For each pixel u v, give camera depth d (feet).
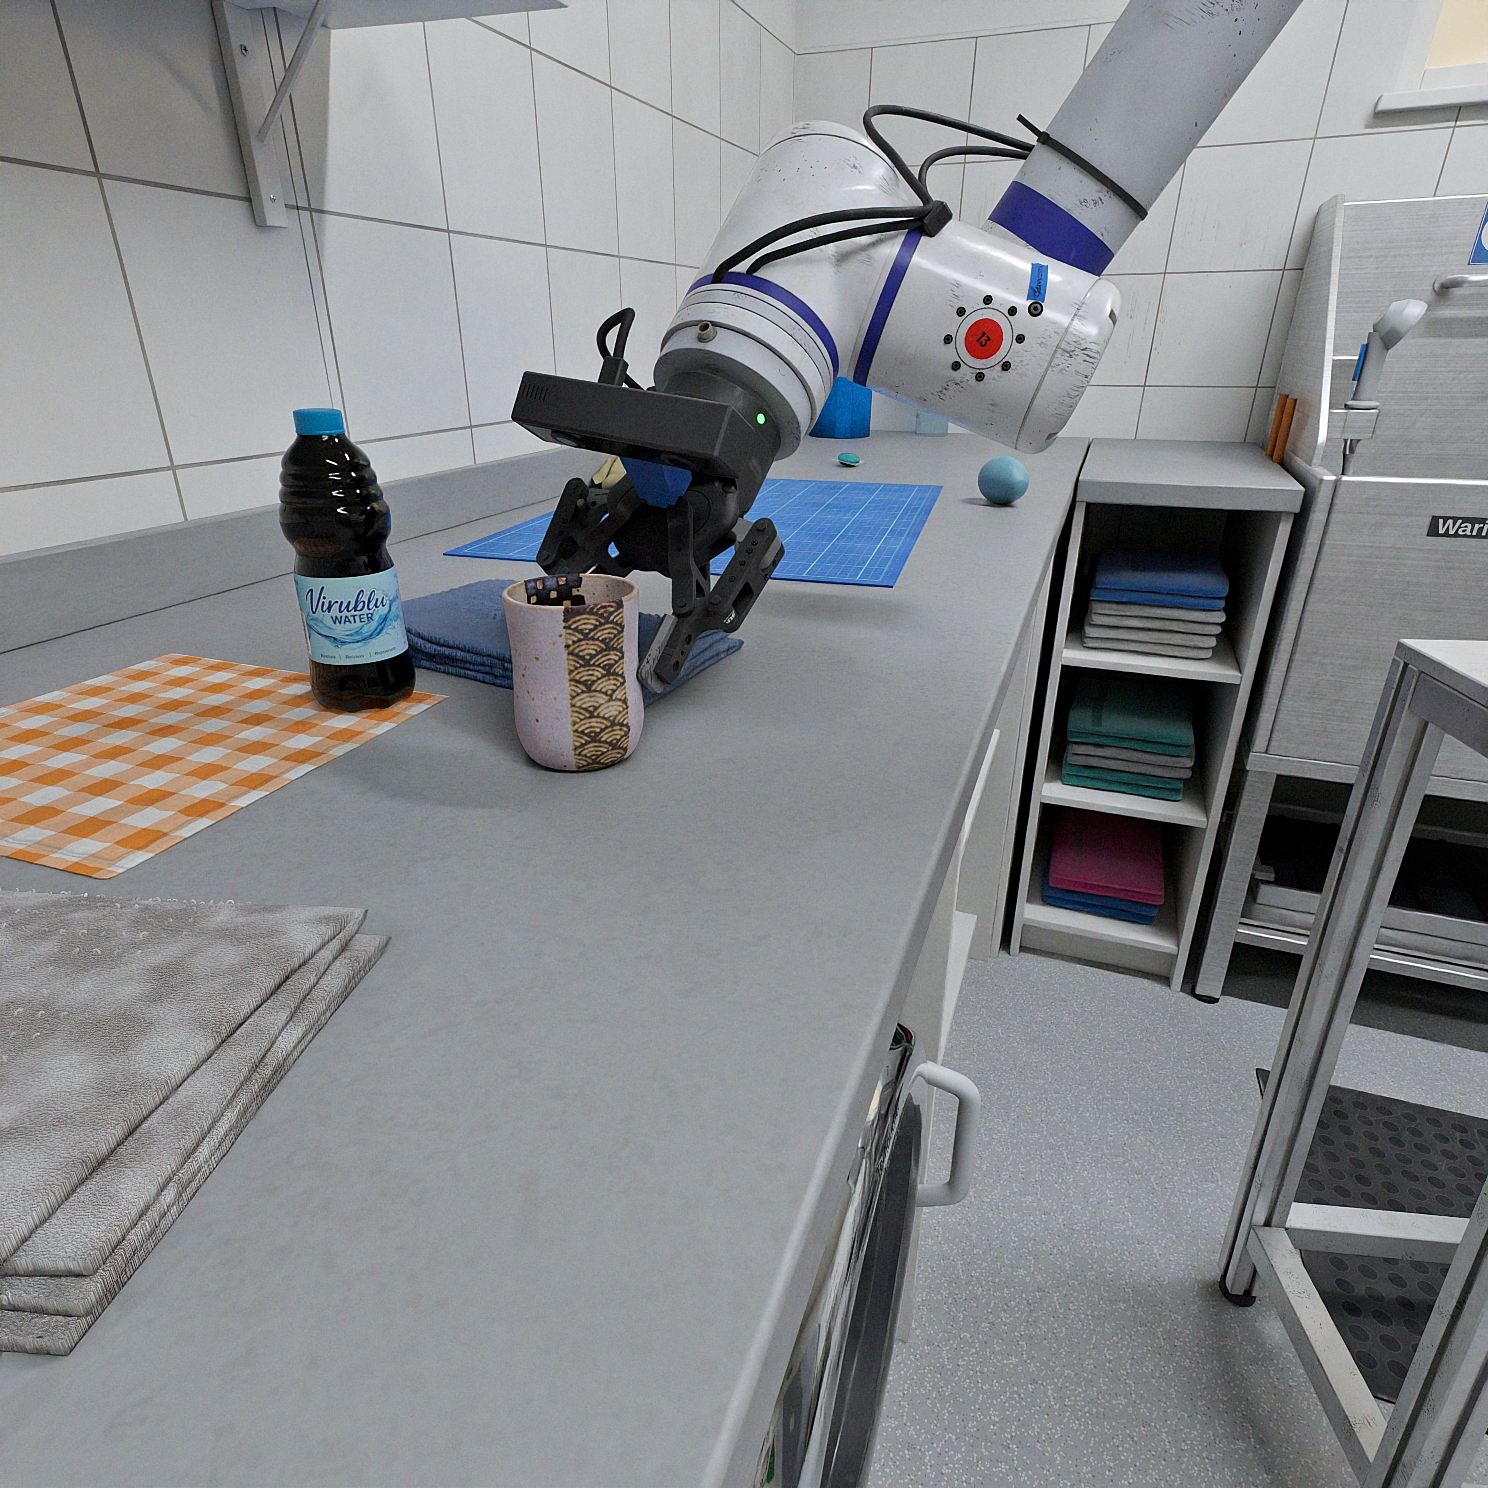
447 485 3.468
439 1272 0.761
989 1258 4.065
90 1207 0.755
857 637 2.312
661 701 1.908
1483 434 5.719
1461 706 2.613
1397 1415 2.819
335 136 2.892
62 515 2.297
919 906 1.245
